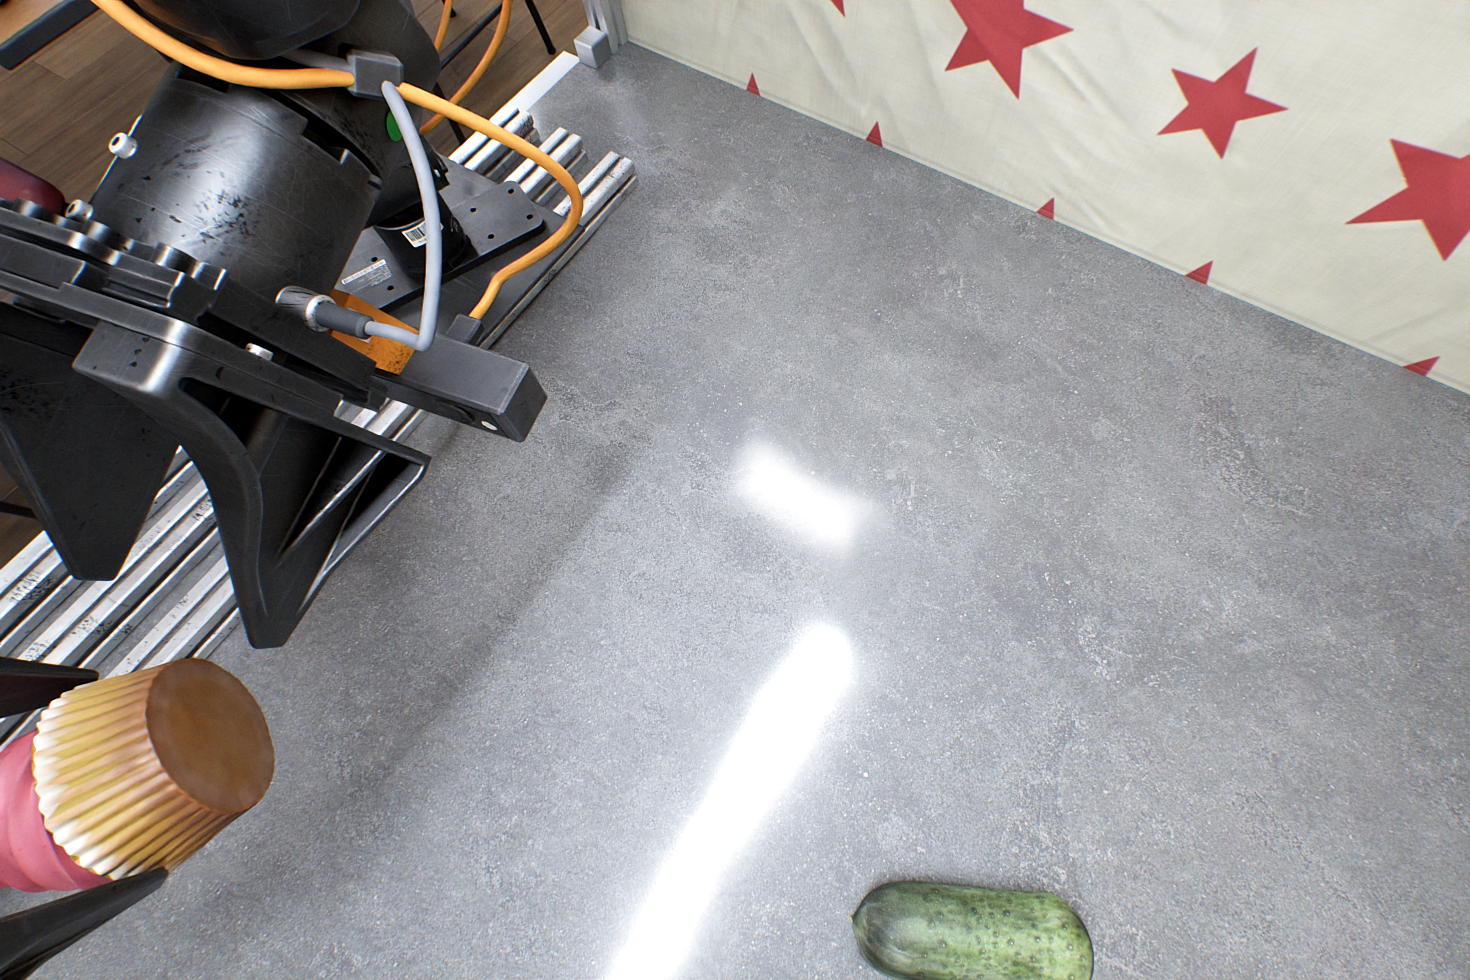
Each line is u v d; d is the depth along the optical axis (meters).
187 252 0.175
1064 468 0.561
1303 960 0.425
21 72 2.038
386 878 0.453
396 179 0.490
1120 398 0.585
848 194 0.684
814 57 0.664
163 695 0.207
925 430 0.577
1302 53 0.453
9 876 0.189
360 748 0.486
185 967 0.436
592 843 0.459
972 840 0.455
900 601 0.520
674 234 0.668
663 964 0.431
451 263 0.592
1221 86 0.494
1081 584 0.522
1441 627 0.504
